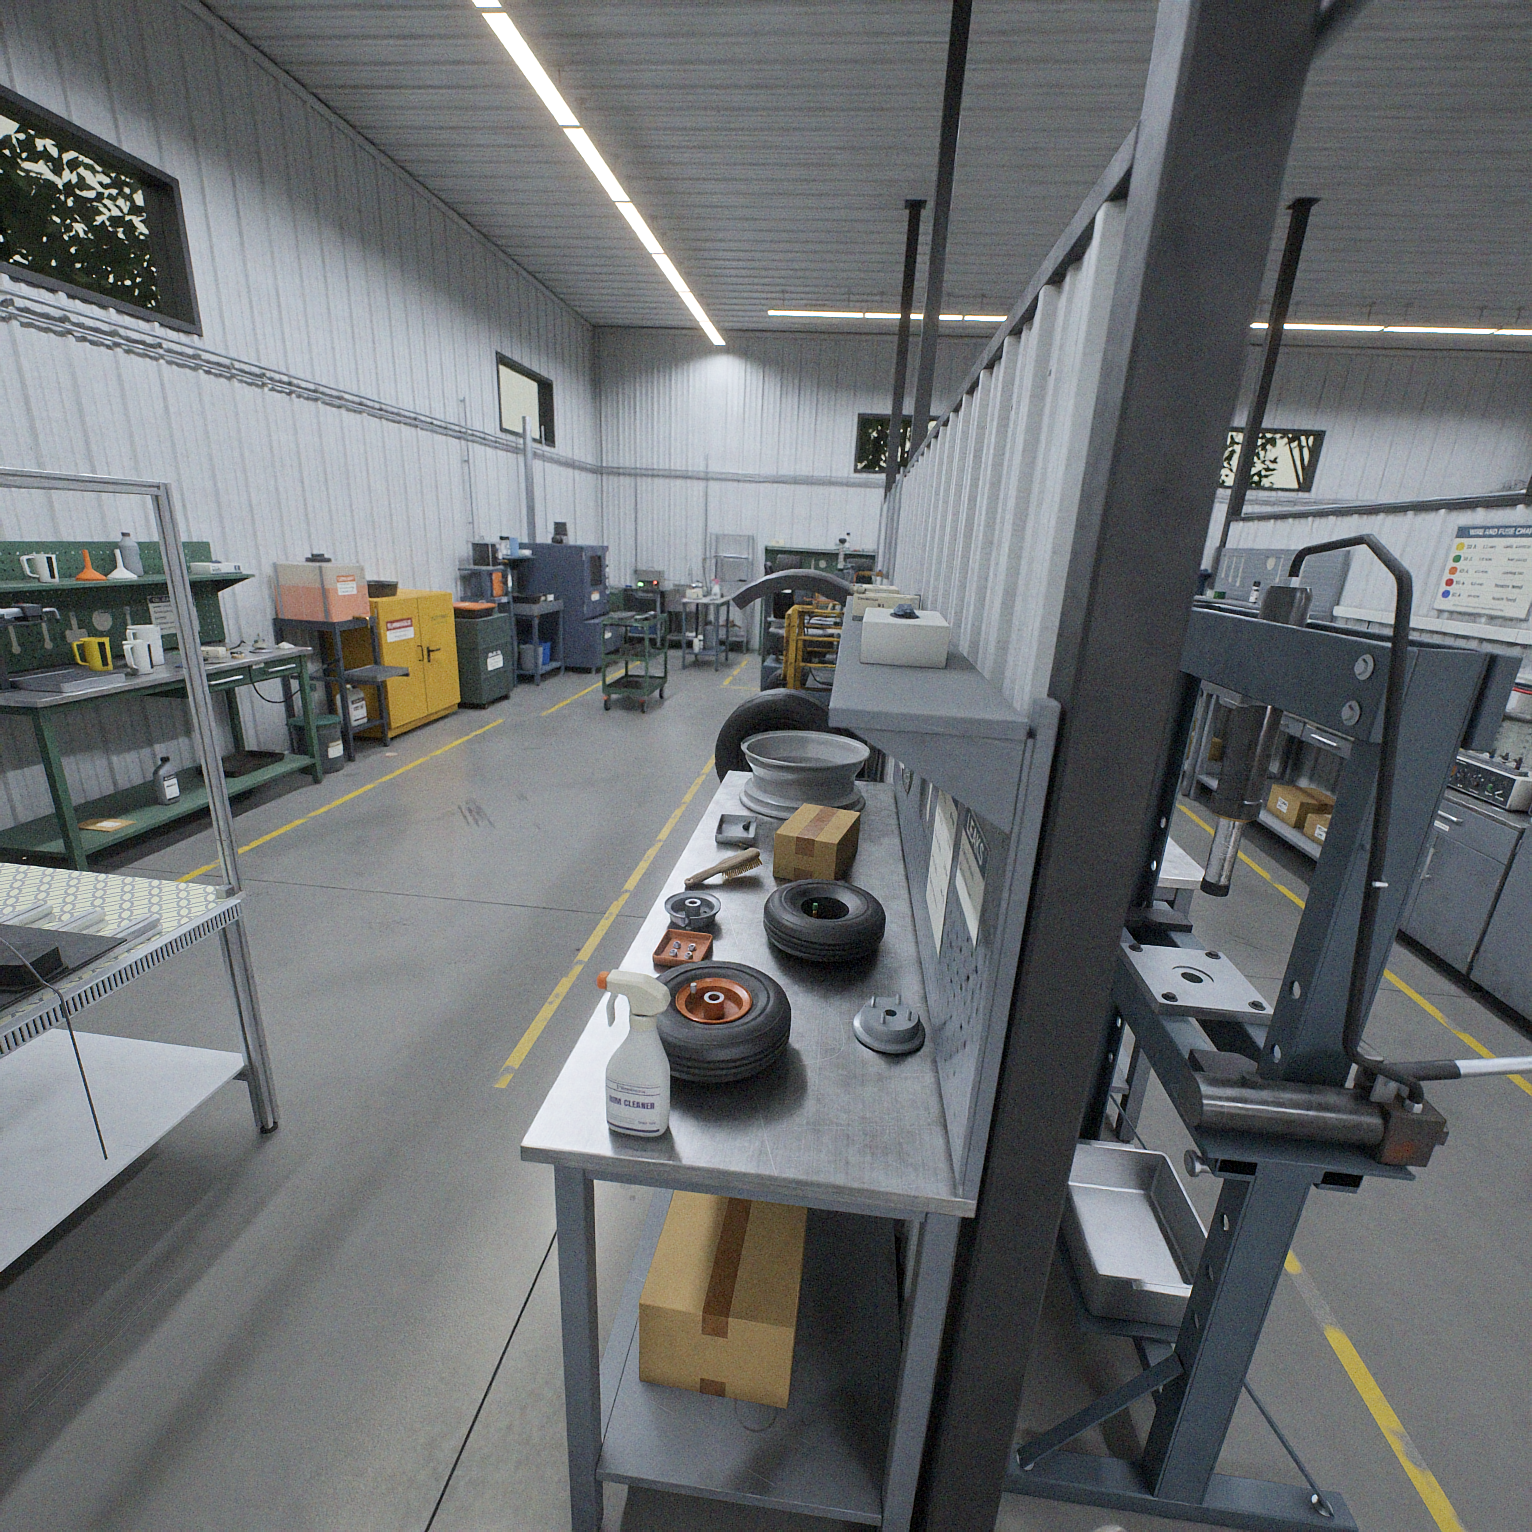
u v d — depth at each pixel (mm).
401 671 5578
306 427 5439
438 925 3324
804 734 2590
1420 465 10264
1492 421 10027
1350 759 1011
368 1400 1521
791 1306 1342
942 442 2295
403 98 5249
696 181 6212
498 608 8171
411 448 6735
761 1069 1170
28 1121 1866
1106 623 737
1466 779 3387
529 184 6470
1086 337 819
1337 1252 1962
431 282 6827
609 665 9939
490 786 5120
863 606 1677
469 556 7869
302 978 2894
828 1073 1195
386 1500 1368
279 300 5092
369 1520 1339
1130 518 706
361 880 3700
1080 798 791
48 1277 1730
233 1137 2143
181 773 4528
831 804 2288
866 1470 1279
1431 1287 1880
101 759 4128
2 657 3290
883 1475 1274
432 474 7097
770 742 2550
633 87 4961
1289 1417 1576
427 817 4528
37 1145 1798
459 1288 1753
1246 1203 1174
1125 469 695
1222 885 1398
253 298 4870
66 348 3777
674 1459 1281
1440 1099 2553
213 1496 1361
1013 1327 1019
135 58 4004
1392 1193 2157
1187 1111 1041
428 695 6405
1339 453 10326
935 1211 986
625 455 11306
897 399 6831
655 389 10983
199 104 4403
